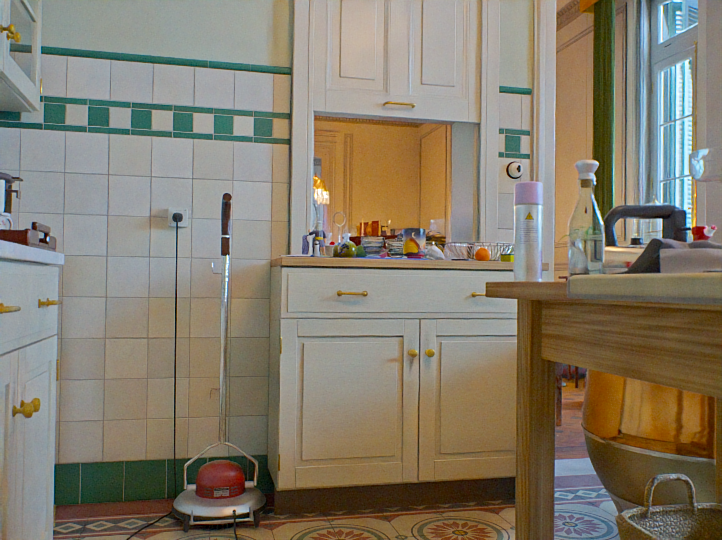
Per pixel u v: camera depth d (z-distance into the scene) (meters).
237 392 2.622
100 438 2.505
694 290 0.847
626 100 6.338
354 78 2.728
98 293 2.510
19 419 1.415
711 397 1.841
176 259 2.471
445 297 2.473
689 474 1.859
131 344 2.534
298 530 2.253
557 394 3.986
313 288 2.361
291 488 2.359
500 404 2.525
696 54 5.522
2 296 1.260
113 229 2.525
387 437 2.422
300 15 2.658
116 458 2.517
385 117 2.994
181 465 2.570
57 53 2.484
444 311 2.471
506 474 2.523
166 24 2.587
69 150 2.494
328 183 11.929
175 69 2.585
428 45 2.799
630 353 1.101
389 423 2.425
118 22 2.547
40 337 1.593
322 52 2.694
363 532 2.243
